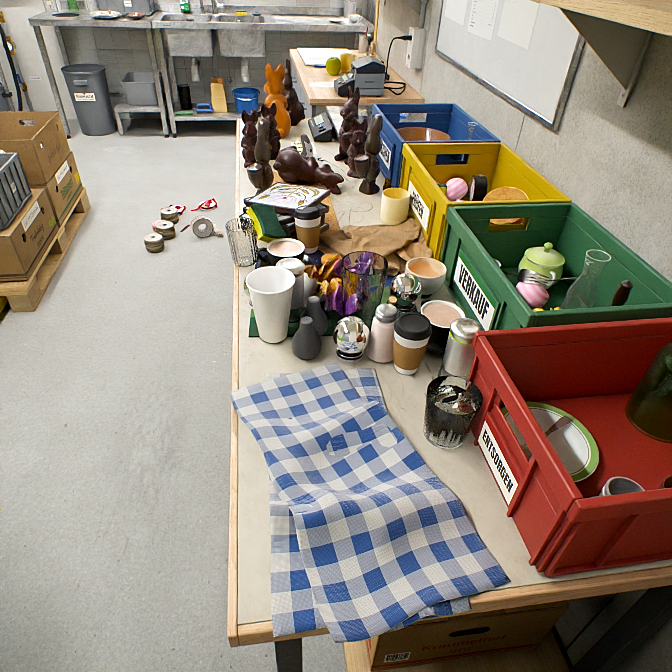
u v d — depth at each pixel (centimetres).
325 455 75.6
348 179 162.3
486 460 75.8
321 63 262.0
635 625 92.3
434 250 121.9
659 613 86.3
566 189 122.6
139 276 272.9
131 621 138.5
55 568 149.0
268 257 113.4
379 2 283.1
